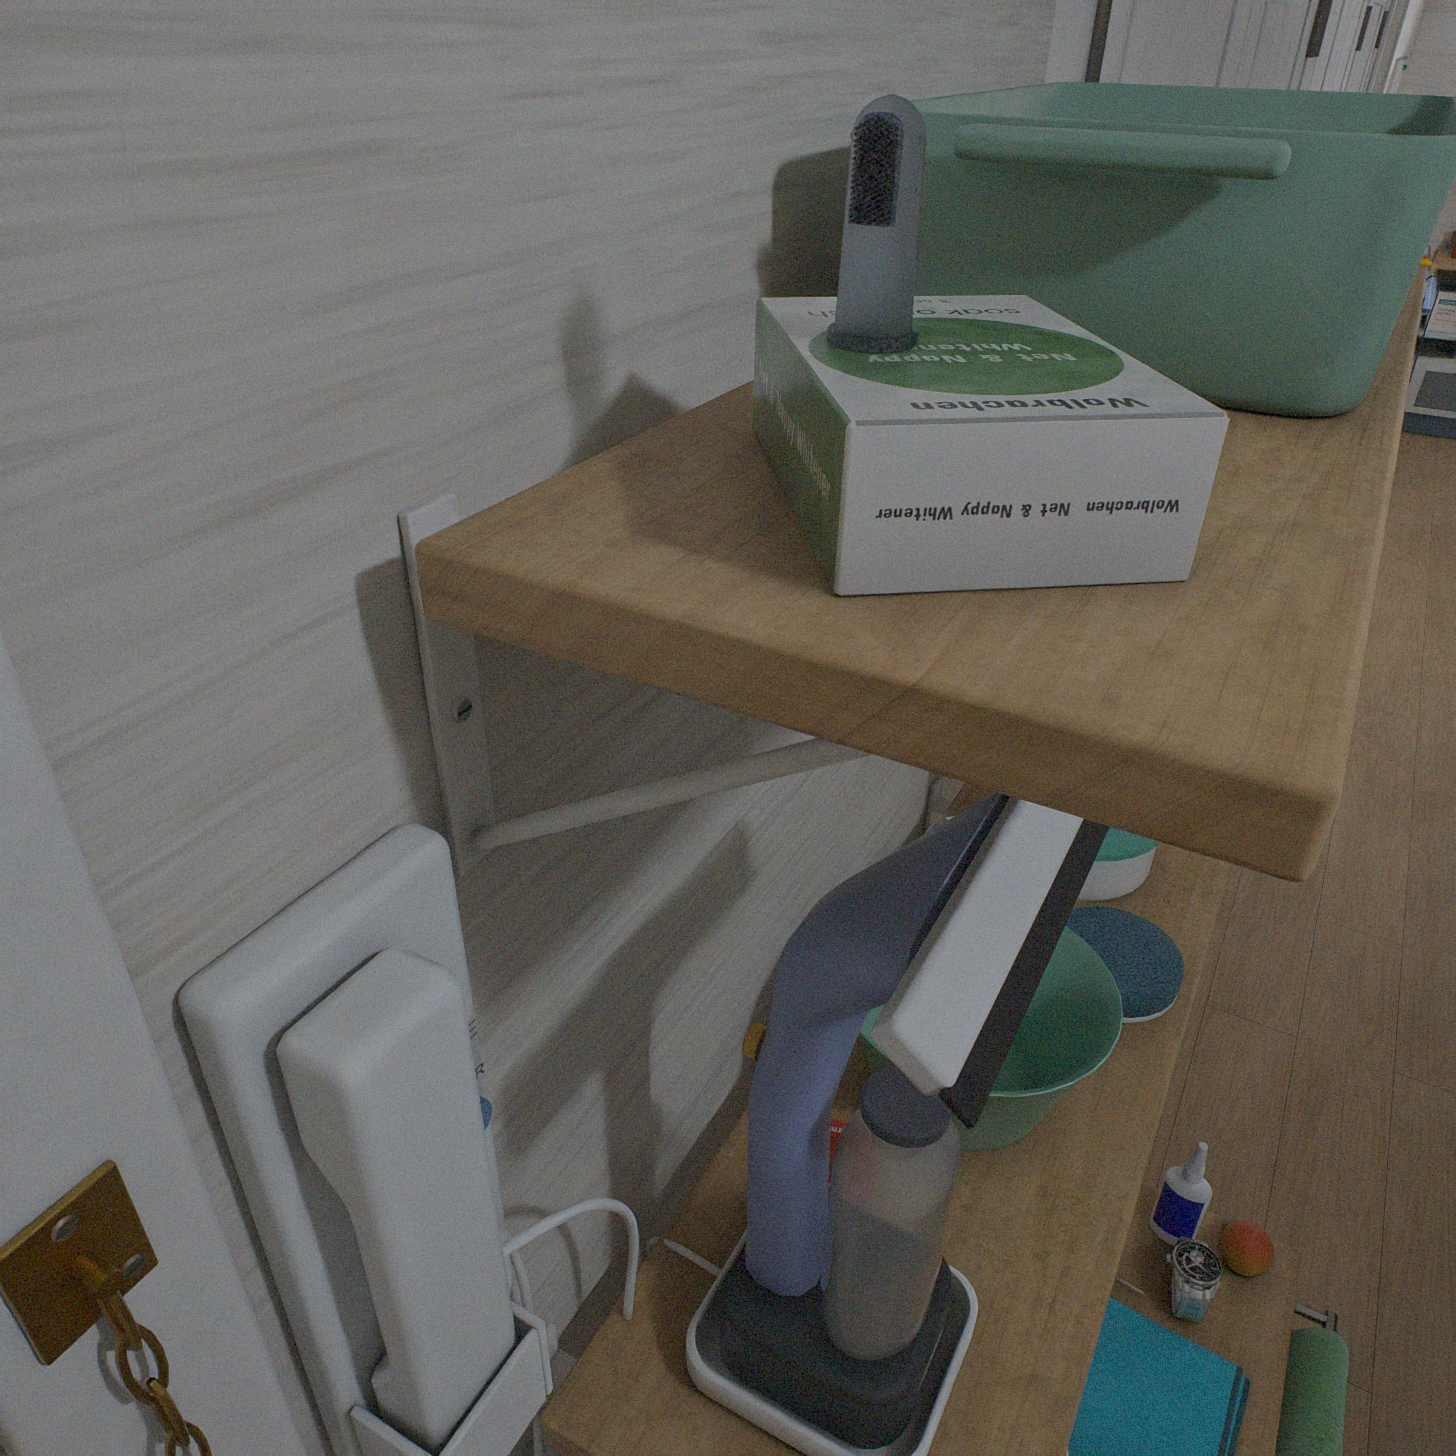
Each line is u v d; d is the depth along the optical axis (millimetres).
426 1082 299
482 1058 421
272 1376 339
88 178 209
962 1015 301
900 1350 478
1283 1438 908
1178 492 249
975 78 585
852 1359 475
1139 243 365
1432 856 2984
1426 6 5682
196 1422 313
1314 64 2020
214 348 242
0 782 212
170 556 246
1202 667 228
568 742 413
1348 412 382
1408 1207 2090
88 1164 255
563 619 262
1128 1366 917
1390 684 3770
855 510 241
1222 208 349
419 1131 302
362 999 291
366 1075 276
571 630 263
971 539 248
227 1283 308
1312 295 350
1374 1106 2285
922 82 528
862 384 255
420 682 331
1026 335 298
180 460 242
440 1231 327
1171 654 232
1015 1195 600
